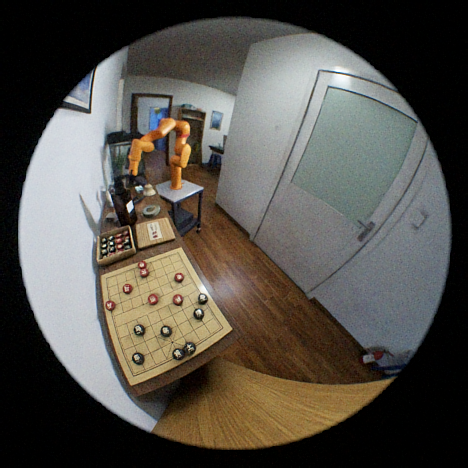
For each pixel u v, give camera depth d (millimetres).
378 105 335
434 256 271
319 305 1185
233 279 1302
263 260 1589
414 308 377
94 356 115
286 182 1165
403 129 278
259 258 1600
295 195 1136
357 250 811
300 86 672
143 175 1016
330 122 679
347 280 912
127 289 294
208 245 1575
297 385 99
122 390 109
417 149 248
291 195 1168
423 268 353
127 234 444
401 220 491
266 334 943
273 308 1141
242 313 1055
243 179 1591
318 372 678
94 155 435
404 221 472
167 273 382
